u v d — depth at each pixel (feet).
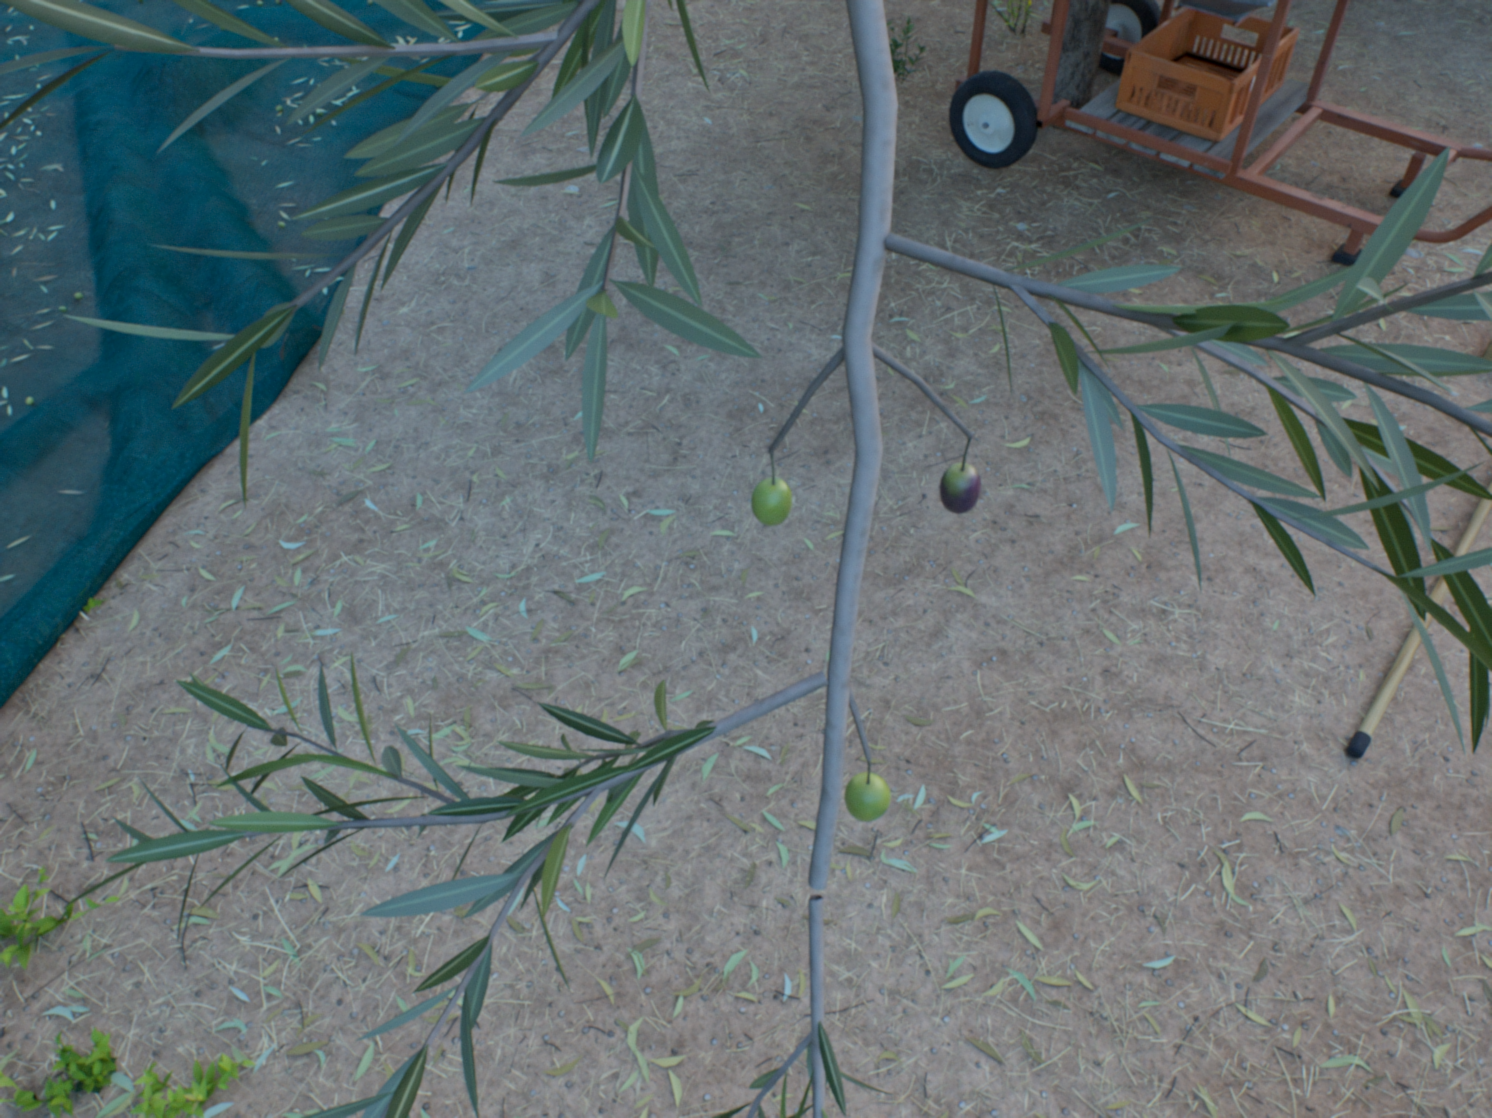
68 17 1.085
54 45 13.400
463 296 10.247
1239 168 10.502
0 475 8.729
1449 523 8.413
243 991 6.229
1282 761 7.120
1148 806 6.921
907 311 10.073
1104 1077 5.916
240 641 7.768
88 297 10.247
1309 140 11.895
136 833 1.792
